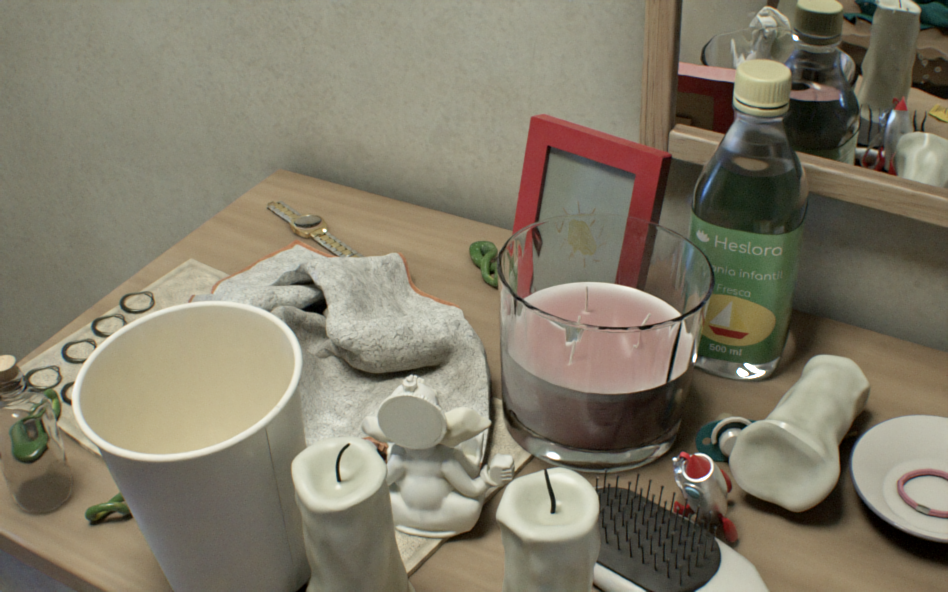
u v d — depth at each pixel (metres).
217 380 0.650
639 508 0.663
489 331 0.841
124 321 0.845
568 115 0.885
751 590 0.620
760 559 0.662
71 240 1.276
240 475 0.562
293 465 0.563
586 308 0.746
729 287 0.751
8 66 1.177
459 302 0.870
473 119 0.929
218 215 0.975
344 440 0.573
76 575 0.659
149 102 1.099
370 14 0.923
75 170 1.209
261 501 0.582
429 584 0.652
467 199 0.974
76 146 1.187
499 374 0.802
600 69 0.851
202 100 1.063
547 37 0.858
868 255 0.822
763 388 0.785
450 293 0.879
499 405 0.770
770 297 0.749
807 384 0.712
